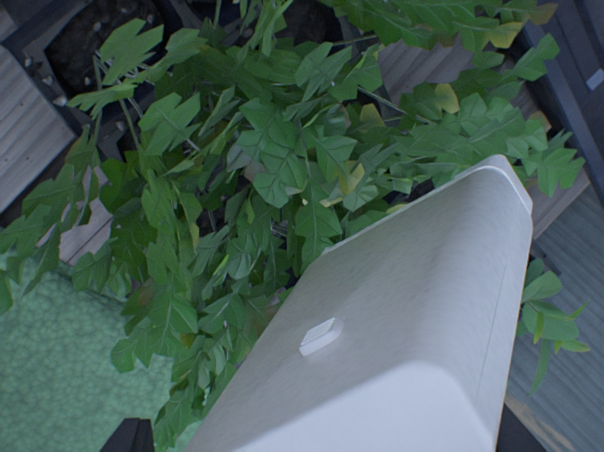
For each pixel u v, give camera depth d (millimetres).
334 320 229
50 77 353
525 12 377
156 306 318
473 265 231
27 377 483
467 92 417
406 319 209
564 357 659
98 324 490
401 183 372
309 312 258
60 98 359
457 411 187
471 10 319
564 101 492
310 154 365
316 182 365
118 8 363
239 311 390
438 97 396
